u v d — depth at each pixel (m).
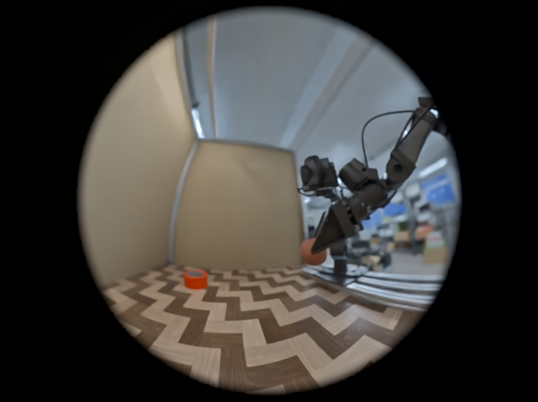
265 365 0.054
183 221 0.587
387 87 0.627
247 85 1.133
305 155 2.831
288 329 0.141
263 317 0.188
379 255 1.470
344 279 0.285
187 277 0.284
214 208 0.679
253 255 0.653
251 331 0.136
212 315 0.169
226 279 0.431
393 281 0.162
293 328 0.142
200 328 0.114
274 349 0.088
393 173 0.132
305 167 0.259
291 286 0.372
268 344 0.101
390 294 0.114
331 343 0.079
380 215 4.512
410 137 0.091
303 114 1.275
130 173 0.213
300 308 0.217
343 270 0.330
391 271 1.022
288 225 0.786
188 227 0.587
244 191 0.777
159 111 0.268
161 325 0.073
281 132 2.114
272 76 1.010
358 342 0.057
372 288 0.174
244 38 0.447
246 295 0.303
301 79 1.025
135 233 0.242
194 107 0.876
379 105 1.015
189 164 0.706
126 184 0.199
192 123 0.609
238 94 1.265
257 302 0.262
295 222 0.810
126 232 0.194
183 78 0.282
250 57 0.716
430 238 0.592
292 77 1.010
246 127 1.956
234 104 1.434
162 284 0.227
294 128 1.581
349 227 0.151
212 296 0.263
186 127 0.564
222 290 0.318
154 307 0.109
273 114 1.690
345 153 2.574
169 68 0.169
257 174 0.852
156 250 0.367
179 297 0.199
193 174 0.703
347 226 0.153
